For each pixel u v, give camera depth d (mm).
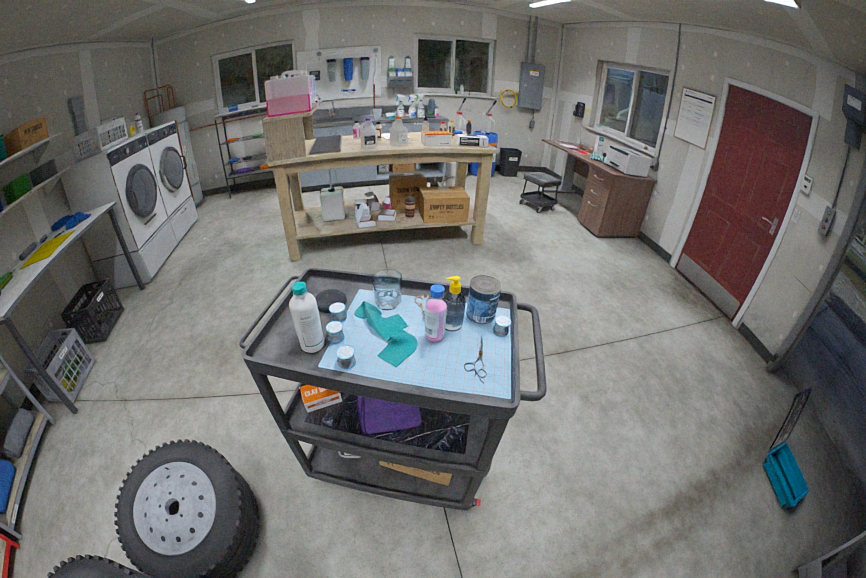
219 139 3647
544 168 5165
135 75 2561
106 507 1051
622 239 3347
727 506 1077
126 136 2143
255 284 2543
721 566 841
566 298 2451
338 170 4047
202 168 4108
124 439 1382
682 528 1065
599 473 1372
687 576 870
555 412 1669
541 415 1658
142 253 2420
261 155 4239
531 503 1291
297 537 1158
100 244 2215
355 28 3368
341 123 3657
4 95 746
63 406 1446
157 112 3299
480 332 934
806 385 1571
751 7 743
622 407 1665
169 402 1625
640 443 1473
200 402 1651
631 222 3241
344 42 3472
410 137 2736
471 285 916
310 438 1008
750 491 1094
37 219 1515
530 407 1700
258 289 2490
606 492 1290
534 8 3031
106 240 2216
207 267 2761
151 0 1386
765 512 960
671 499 1197
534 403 1720
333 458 1335
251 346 842
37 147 1309
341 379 763
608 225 3218
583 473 1383
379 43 3565
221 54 3213
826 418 1262
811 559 564
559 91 4239
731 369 1819
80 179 1796
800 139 1136
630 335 2129
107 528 968
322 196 2746
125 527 855
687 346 2028
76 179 1779
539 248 3052
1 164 863
